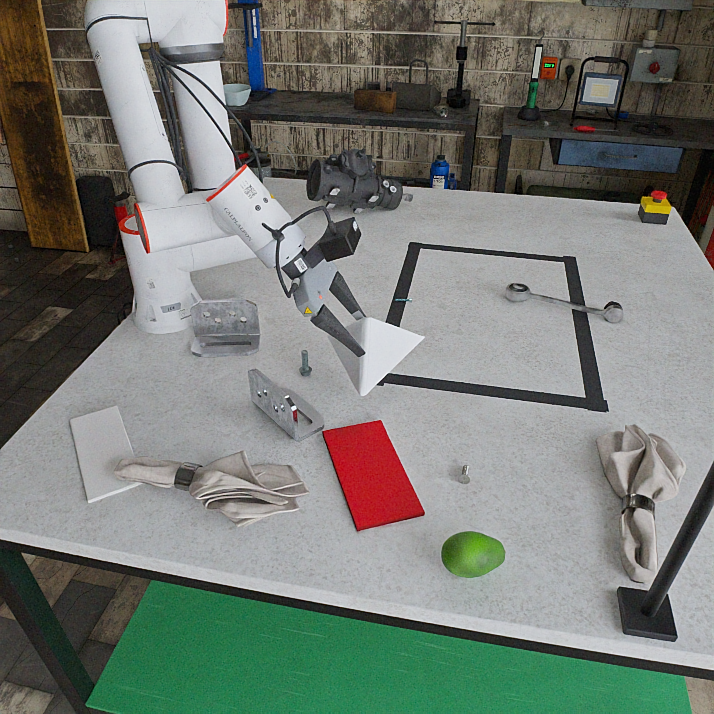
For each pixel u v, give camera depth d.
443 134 2.802
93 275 3.173
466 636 0.750
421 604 0.722
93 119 3.130
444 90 2.689
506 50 2.541
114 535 0.805
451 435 0.966
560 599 0.725
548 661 1.242
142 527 0.816
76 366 2.501
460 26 2.525
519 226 1.653
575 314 1.270
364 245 1.552
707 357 1.141
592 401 1.034
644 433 0.929
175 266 1.165
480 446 0.945
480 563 0.717
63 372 2.467
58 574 1.680
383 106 2.426
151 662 1.242
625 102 2.555
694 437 0.958
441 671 1.228
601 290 1.357
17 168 3.225
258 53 2.661
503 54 2.552
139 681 1.209
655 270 1.439
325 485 0.879
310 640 1.285
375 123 2.409
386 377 1.092
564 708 1.163
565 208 1.764
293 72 2.782
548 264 1.463
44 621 1.018
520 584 0.743
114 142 3.182
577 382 1.078
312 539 0.801
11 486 0.876
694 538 0.604
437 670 1.230
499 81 2.618
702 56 2.391
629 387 1.066
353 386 1.071
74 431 0.968
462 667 1.234
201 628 1.306
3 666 1.459
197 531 0.811
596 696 1.181
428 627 0.755
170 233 0.916
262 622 1.319
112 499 0.857
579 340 1.189
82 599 1.617
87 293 3.013
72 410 1.018
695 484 0.876
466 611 0.713
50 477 0.891
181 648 1.268
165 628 1.305
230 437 0.963
